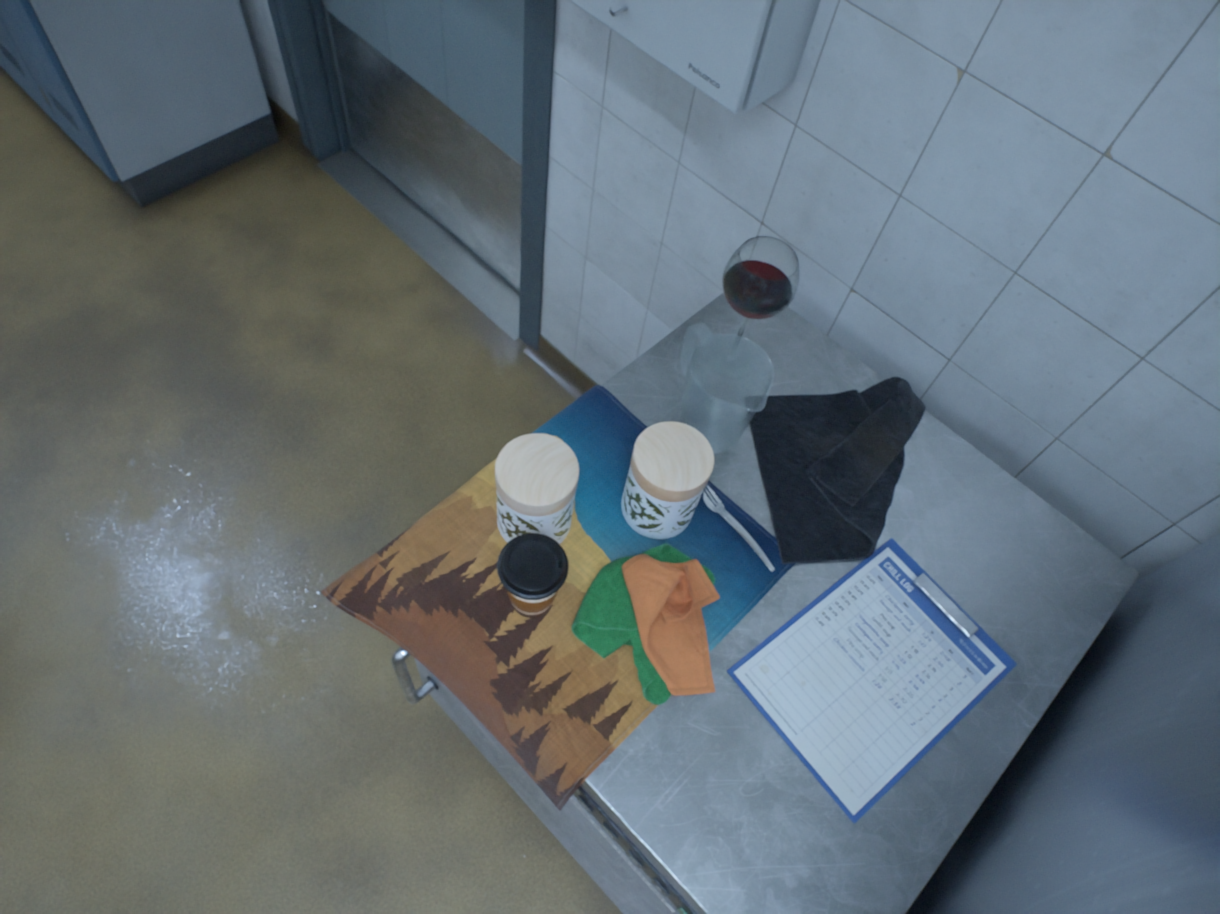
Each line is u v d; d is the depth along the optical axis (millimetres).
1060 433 1260
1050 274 1122
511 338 2397
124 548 1973
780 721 1008
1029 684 1067
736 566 1111
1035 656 1087
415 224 2582
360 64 2350
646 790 958
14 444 2083
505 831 1740
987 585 1133
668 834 937
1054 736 1039
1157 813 696
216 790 1728
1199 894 570
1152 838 673
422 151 2388
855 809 964
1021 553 1163
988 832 978
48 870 1629
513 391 2304
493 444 2212
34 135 2629
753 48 1088
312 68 2433
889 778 985
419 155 2415
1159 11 865
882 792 978
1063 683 1072
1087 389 1183
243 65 2449
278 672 1861
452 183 2372
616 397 1234
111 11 2095
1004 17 975
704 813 951
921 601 1106
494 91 1969
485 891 1680
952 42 1034
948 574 1136
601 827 1067
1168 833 659
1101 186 1008
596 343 2107
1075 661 1089
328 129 2621
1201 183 930
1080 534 1188
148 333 2289
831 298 1435
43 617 1874
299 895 1647
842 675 1044
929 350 1348
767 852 937
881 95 1145
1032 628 1107
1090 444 1234
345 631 1922
